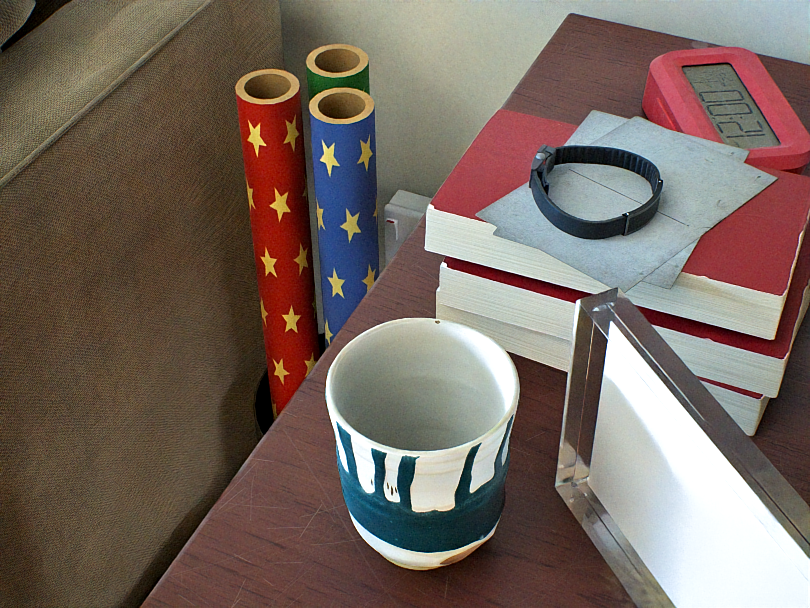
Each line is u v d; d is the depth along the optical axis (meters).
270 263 0.966
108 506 0.966
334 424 0.516
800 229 0.623
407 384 0.571
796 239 0.616
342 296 0.955
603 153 0.656
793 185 0.654
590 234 0.607
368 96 0.873
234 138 0.980
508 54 1.014
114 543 0.989
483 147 0.676
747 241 0.614
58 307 0.834
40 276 0.806
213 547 0.584
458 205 0.633
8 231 0.763
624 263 0.597
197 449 1.082
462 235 0.632
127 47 0.857
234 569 0.575
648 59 0.891
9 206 0.758
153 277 0.931
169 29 0.878
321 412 0.646
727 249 0.608
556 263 0.620
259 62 0.986
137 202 0.883
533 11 0.979
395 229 1.140
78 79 0.825
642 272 0.592
